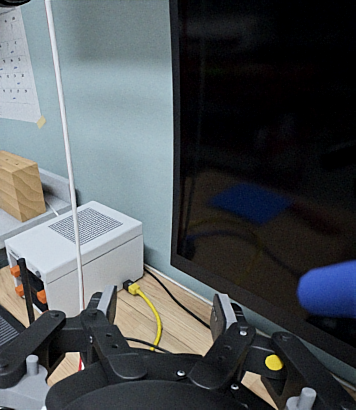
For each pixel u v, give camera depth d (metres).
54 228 0.602
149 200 0.617
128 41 0.498
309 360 0.125
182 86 0.270
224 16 0.213
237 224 0.281
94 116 0.647
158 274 0.628
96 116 0.642
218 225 0.299
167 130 0.514
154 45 0.463
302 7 0.172
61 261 0.520
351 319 0.219
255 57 0.209
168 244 0.620
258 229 0.264
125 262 0.585
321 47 0.173
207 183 0.291
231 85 0.233
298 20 0.177
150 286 0.607
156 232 0.636
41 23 0.650
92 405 0.090
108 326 0.156
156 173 0.574
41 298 0.541
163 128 0.519
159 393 0.084
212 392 0.083
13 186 0.716
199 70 0.250
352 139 0.179
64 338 0.177
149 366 0.136
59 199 0.818
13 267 0.619
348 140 0.181
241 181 0.261
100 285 0.577
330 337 0.238
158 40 0.453
